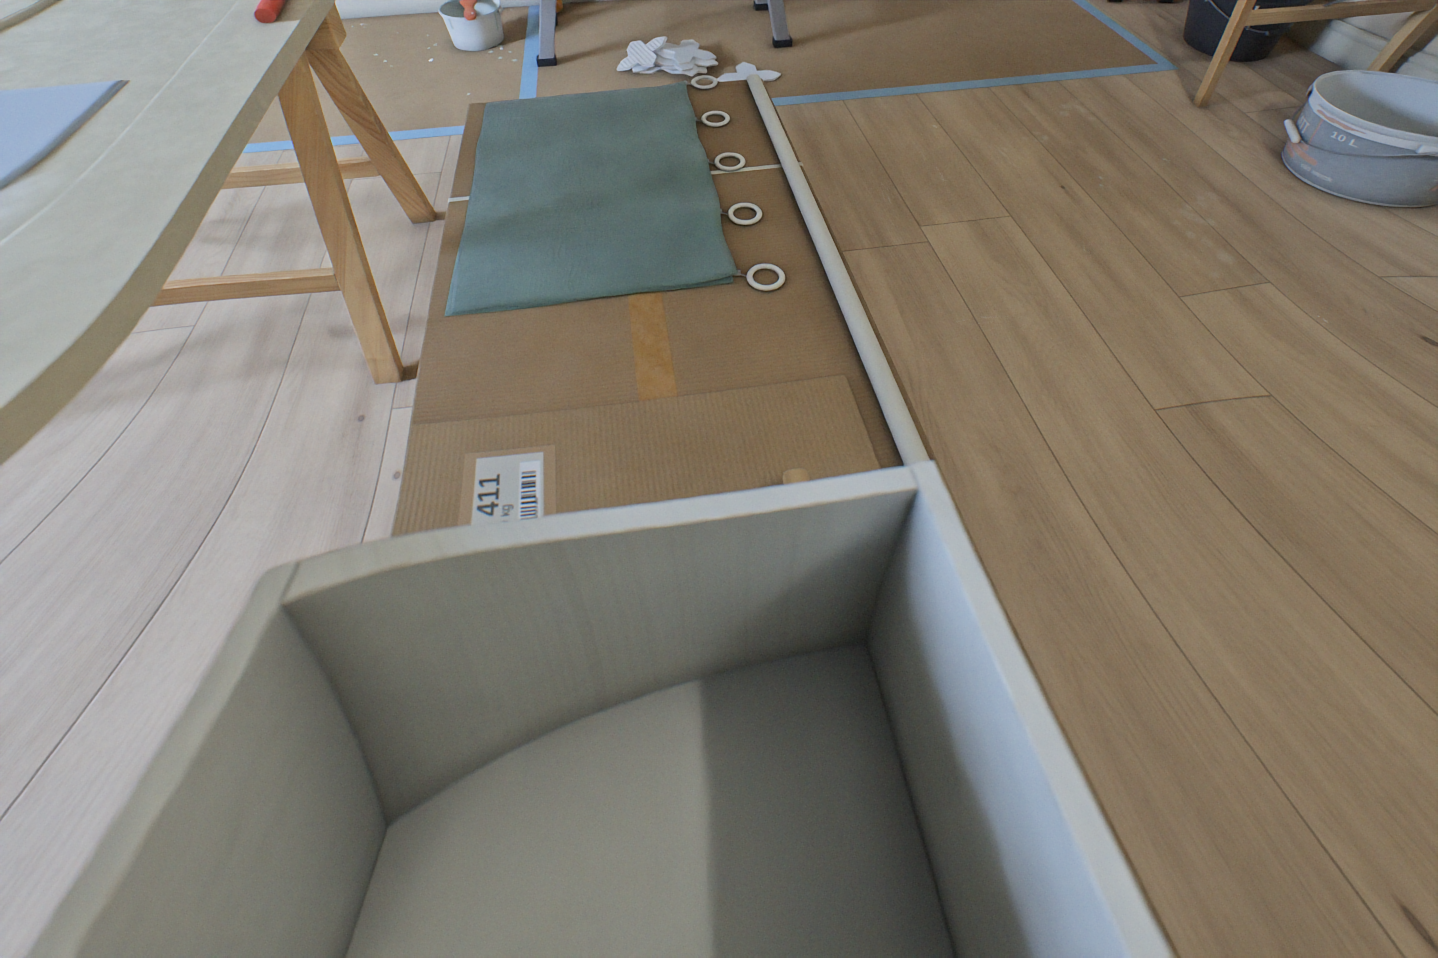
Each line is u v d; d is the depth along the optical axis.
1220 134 1.762
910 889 0.601
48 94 0.740
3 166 0.635
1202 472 1.040
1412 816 0.861
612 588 0.509
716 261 1.103
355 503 1.015
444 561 0.442
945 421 1.121
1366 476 1.062
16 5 0.924
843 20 2.328
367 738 0.550
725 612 0.574
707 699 0.644
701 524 0.460
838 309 1.032
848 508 0.478
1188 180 1.614
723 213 1.198
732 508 0.463
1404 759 0.882
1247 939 0.800
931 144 1.751
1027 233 1.484
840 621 0.628
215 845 0.434
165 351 1.246
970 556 0.432
